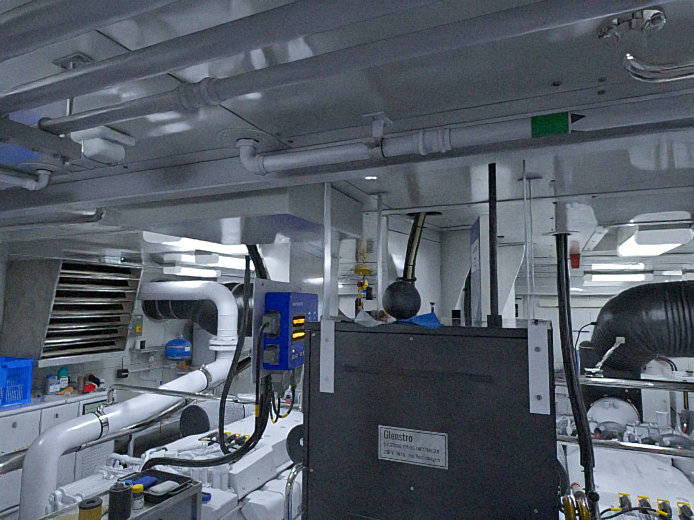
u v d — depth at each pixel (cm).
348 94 78.0
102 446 428.6
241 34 40.2
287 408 279.2
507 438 89.2
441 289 222.0
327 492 103.5
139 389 330.5
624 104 69.6
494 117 87.2
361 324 102.8
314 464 105.5
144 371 570.3
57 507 257.8
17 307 416.4
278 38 39.7
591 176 127.0
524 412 88.4
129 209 138.6
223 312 433.3
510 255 276.2
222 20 57.7
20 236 258.8
